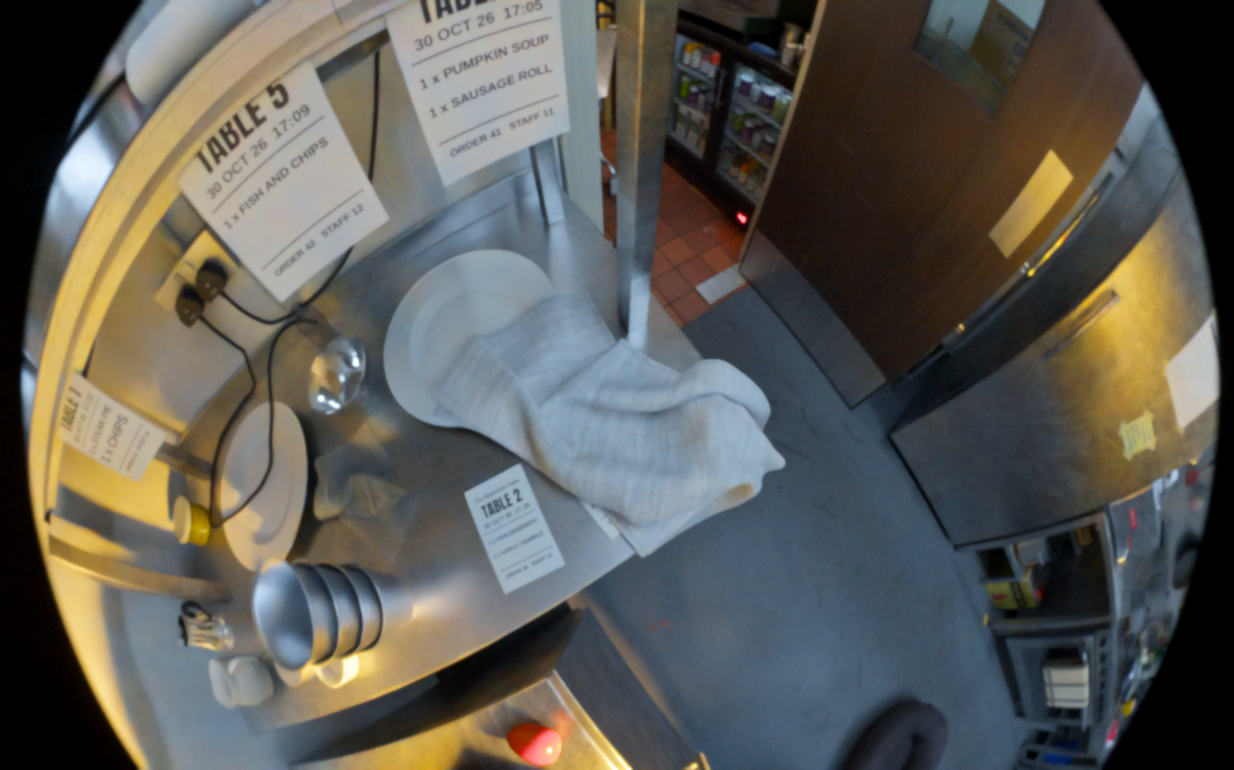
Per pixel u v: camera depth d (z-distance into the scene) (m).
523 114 0.162
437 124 0.138
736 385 0.428
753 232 1.488
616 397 0.414
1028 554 0.784
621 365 0.463
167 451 0.280
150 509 0.243
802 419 1.446
